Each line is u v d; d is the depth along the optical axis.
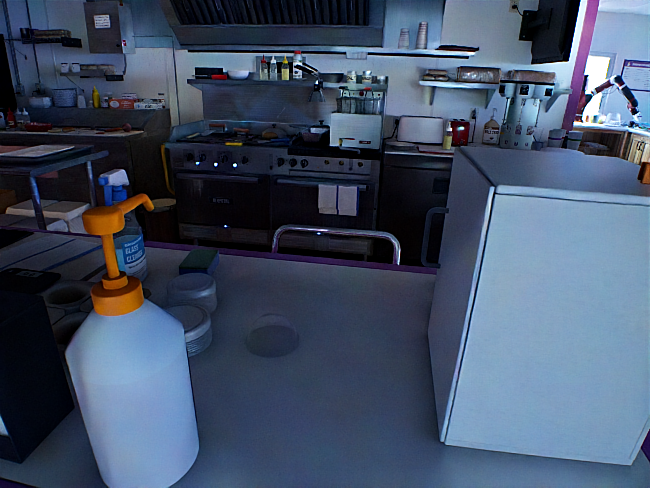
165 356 0.422
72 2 3.633
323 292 0.939
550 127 3.406
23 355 0.488
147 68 3.762
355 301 0.906
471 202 0.494
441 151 2.775
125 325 0.410
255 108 3.349
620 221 0.403
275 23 3.080
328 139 3.135
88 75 3.603
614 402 0.483
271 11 2.999
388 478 0.501
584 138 5.837
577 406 0.493
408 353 0.738
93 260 1.057
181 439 0.472
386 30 3.330
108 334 0.403
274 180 2.826
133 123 3.502
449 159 2.729
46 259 1.045
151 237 3.366
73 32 3.738
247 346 0.744
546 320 0.457
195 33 3.284
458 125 3.008
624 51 5.342
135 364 0.401
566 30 2.548
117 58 3.769
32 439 0.509
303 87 3.227
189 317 0.737
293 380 0.664
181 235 3.196
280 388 0.646
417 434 0.567
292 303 0.890
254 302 0.889
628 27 5.227
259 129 3.375
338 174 2.822
